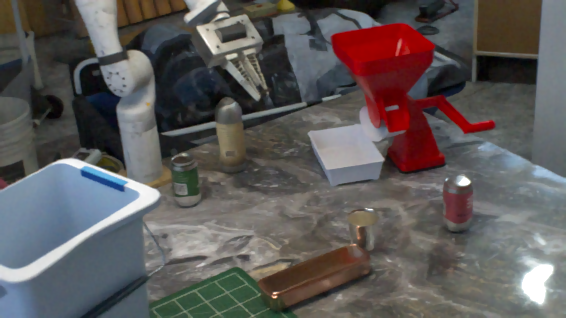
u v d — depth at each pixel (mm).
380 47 2300
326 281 1877
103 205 1719
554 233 2026
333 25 4417
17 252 1729
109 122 4098
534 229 2045
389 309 1830
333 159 2390
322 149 2443
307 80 3729
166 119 3688
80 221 1792
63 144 4304
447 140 2453
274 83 3723
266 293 1839
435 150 2320
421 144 2308
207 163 2437
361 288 1899
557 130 3094
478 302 1829
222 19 2042
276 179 2333
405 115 2217
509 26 4400
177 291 1937
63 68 5167
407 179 2284
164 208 2246
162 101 3726
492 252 1979
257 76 2006
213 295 1911
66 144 4301
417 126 2291
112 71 2190
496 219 2093
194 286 1944
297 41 4004
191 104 3646
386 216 2139
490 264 1940
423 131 2303
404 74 2147
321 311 1841
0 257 1701
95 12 2140
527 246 1989
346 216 2152
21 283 1416
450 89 3808
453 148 2411
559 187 2197
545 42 2966
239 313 1851
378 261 1980
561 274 1891
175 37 3782
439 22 5379
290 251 2039
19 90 4338
